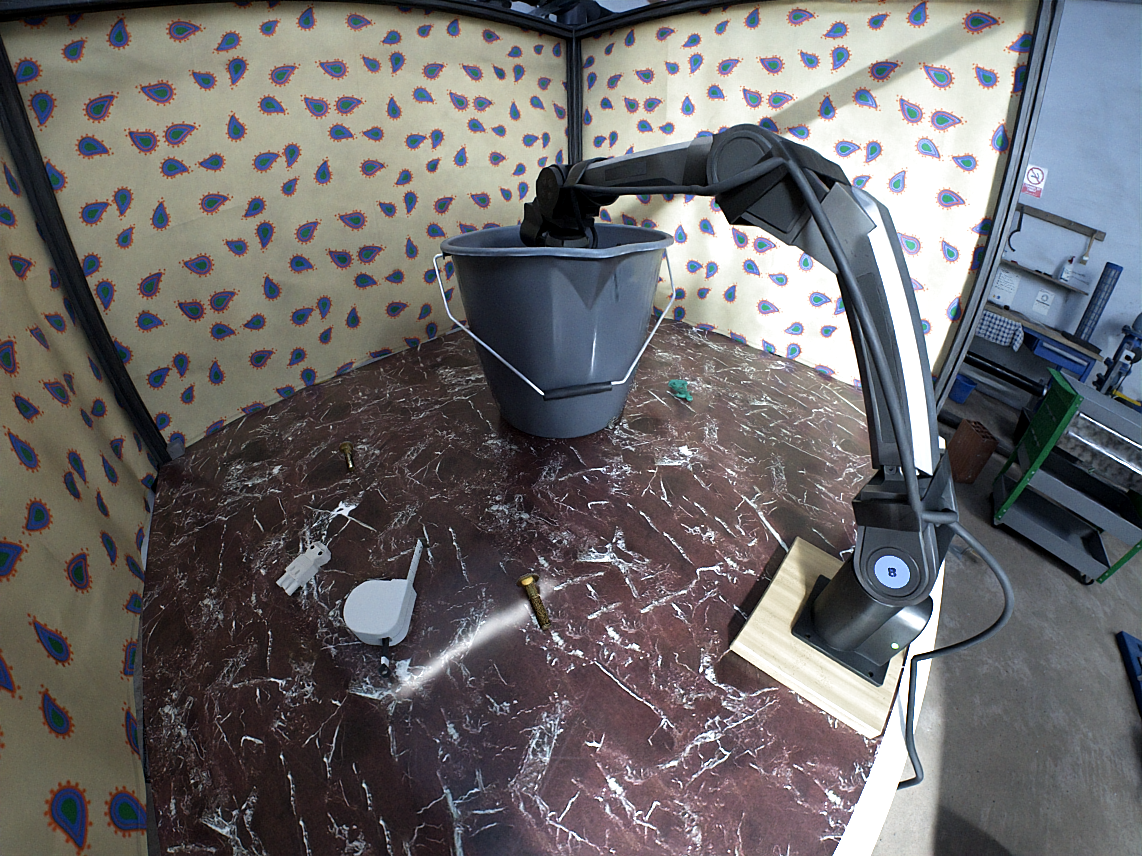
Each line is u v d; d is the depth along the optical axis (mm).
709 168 218
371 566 369
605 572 369
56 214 229
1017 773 448
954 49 264
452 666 287
